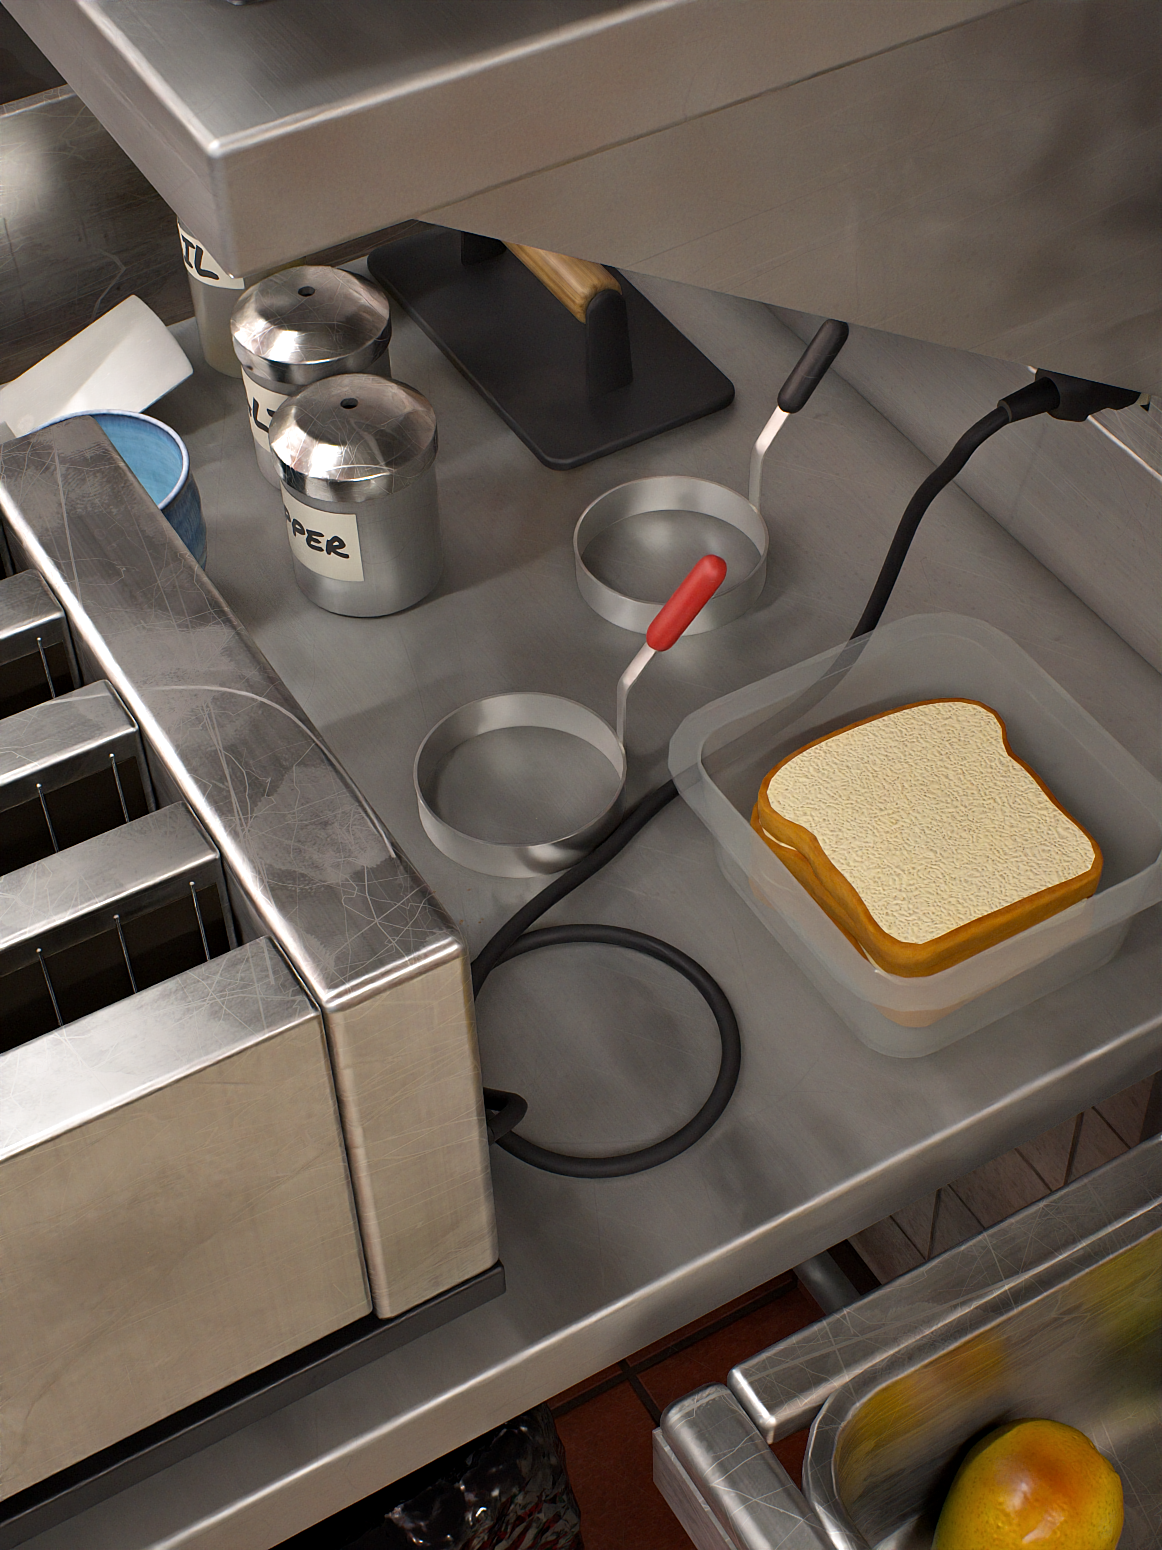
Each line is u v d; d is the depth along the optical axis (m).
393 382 1.103
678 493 1.176
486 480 1.202
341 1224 0.796
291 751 0.790
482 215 0.603
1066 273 0.732
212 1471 0.848
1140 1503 1.011
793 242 0.664
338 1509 0.875
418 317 1.280
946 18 0.546
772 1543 0.866
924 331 0.715
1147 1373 1.035
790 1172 0.924
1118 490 1.069
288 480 1.087
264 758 0.788
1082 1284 0.943
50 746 0.794
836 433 1.220
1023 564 1.151
